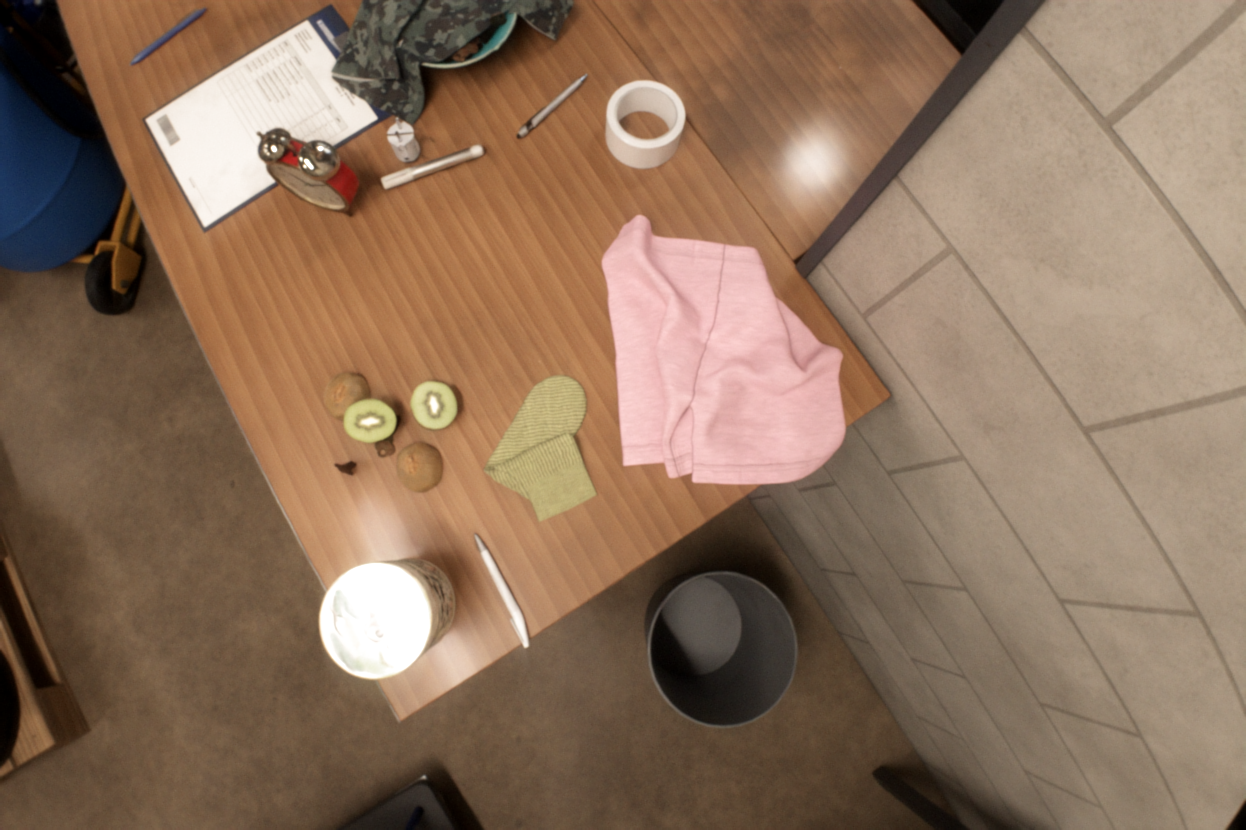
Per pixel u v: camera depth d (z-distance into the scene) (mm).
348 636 613
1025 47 408
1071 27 370
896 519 993
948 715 1235
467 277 832
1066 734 840
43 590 1621
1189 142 341
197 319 813
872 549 1145
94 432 1719
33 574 1630
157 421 1730
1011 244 516
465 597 747
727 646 1634
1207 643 517
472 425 791
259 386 796
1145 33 329
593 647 1632
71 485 1686
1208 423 425
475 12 850
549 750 1576
